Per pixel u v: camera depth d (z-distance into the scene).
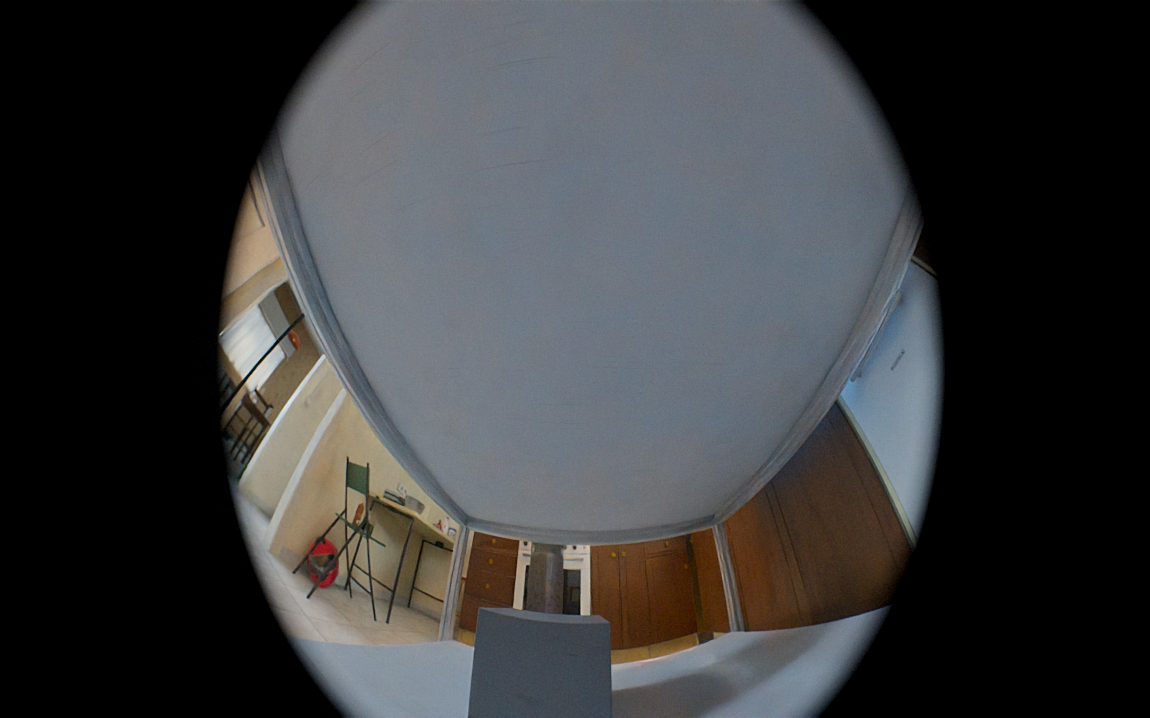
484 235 0.211
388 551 1.303
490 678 0.197
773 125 0.118
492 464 0.491
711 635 1.106
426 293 0.245
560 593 1.053
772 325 0.262
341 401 1.052
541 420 0.385
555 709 0.176
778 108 0.106
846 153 0.095
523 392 0.346
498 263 0.230
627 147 0.163
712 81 0.112
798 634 0.210
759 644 0.285
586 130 0.155
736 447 0.463
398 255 0.210
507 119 0.146
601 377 0.326
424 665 0.239
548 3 0.082
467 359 0.309
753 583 0.672
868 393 0.288
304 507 0.583
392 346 0.293
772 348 0.287
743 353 0.296
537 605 0.956
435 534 1.524
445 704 0.152
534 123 0.150
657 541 1.509
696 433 0.414
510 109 0.140
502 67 0.115
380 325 0.268
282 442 0.808
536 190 0.188
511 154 0.166
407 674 0.176
